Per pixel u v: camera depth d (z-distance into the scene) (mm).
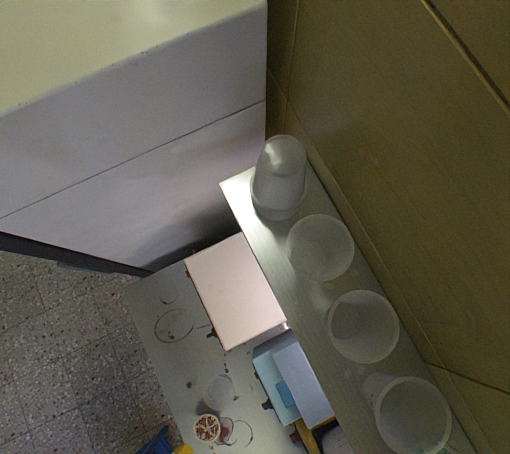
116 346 1991
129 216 768
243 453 1060
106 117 439
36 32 381
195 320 1155
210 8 387
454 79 237
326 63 395
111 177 580
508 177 232
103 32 380
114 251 940
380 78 314
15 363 1974
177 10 386
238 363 1121
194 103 499
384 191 409
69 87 370
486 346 354
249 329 802
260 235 589
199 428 1041
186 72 432
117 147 510
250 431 1074
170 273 1192
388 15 267
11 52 376
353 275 572
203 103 509
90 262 930
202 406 1092
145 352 1982
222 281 829
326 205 601
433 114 272
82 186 563
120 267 1114
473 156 253
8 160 427
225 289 824
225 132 621
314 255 580
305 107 518
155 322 1154
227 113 565
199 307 1164
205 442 1030
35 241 674
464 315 367
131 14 386
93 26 383
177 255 1332
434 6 227
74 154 478
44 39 379
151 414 1905
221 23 386
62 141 442
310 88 469
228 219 1192
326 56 387
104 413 1908
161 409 1910
